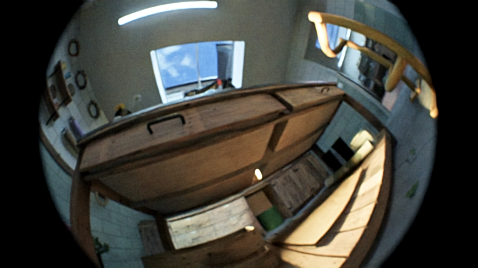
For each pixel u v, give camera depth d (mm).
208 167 484
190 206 768
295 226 509
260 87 526
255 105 436
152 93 1648
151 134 296
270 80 2700
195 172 465
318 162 2406
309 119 683
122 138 269
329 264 82
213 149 418
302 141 878
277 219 1611
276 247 390
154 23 963
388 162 244
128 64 1126
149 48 1177
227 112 392
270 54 2202
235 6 1272
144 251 785
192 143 350
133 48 1027
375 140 495
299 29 1815
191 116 367
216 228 1413
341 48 737
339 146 833
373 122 572
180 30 1237
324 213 387
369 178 289
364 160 518
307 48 1921
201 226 1407
